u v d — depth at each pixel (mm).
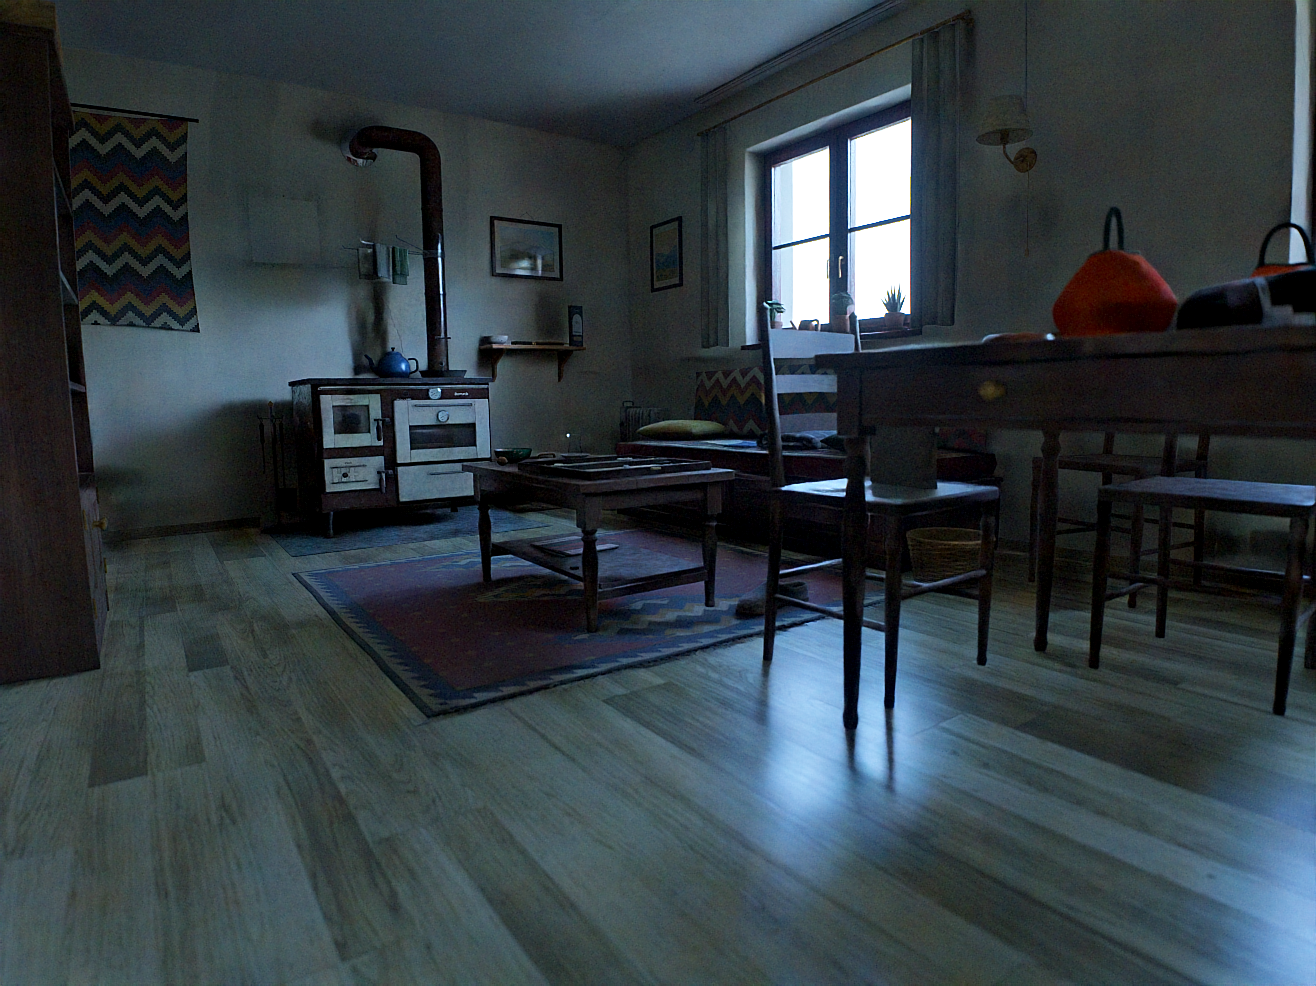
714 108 4497
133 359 3733
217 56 3652
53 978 833
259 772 1354
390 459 3850
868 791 1271
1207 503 1568
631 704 1662
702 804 1242
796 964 874
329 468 3659
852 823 1174
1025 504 3117
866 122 3777
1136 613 2256
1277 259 2318
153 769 1358
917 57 3231
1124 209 2690
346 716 1606
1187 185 2511
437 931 938
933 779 1304
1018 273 3054
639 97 4390
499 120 4703
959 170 3108
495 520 4238
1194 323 1140
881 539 2889
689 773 1347
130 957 875
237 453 4057
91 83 3499
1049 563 1906
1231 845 1067
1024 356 1103
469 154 4642
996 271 3132
